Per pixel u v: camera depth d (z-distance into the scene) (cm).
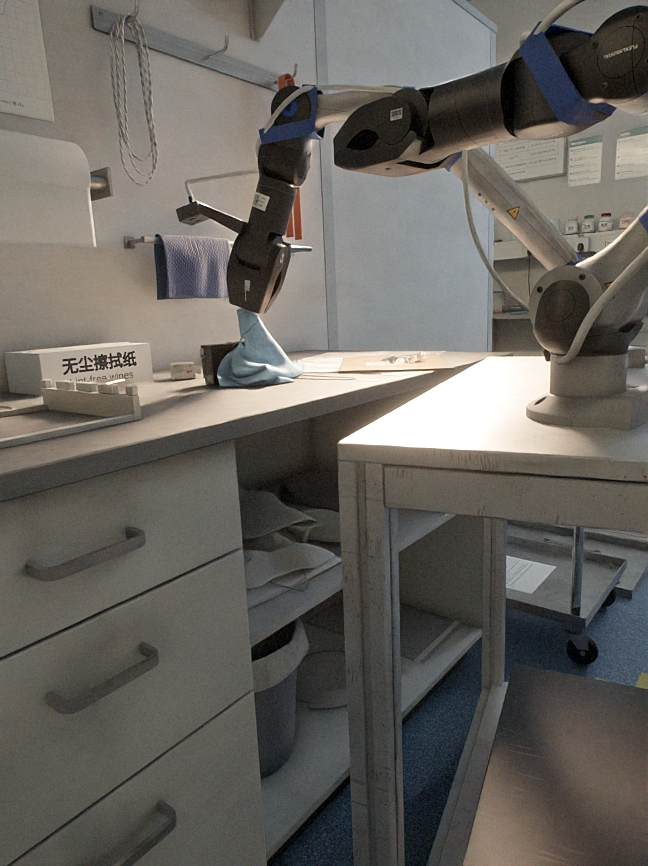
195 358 144.5
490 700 121.3
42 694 61.1
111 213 124.1
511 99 56.2
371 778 58.1
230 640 81.4
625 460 42.6
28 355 102.4
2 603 57.1
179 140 135.3
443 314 238.5
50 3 110.9
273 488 163.9
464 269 248.9
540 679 110.7
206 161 141.7
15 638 58.4
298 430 175.2
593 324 50.6
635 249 50.1
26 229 96.6
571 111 51.2
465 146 60.9
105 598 65.8
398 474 50.0
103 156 121.6
